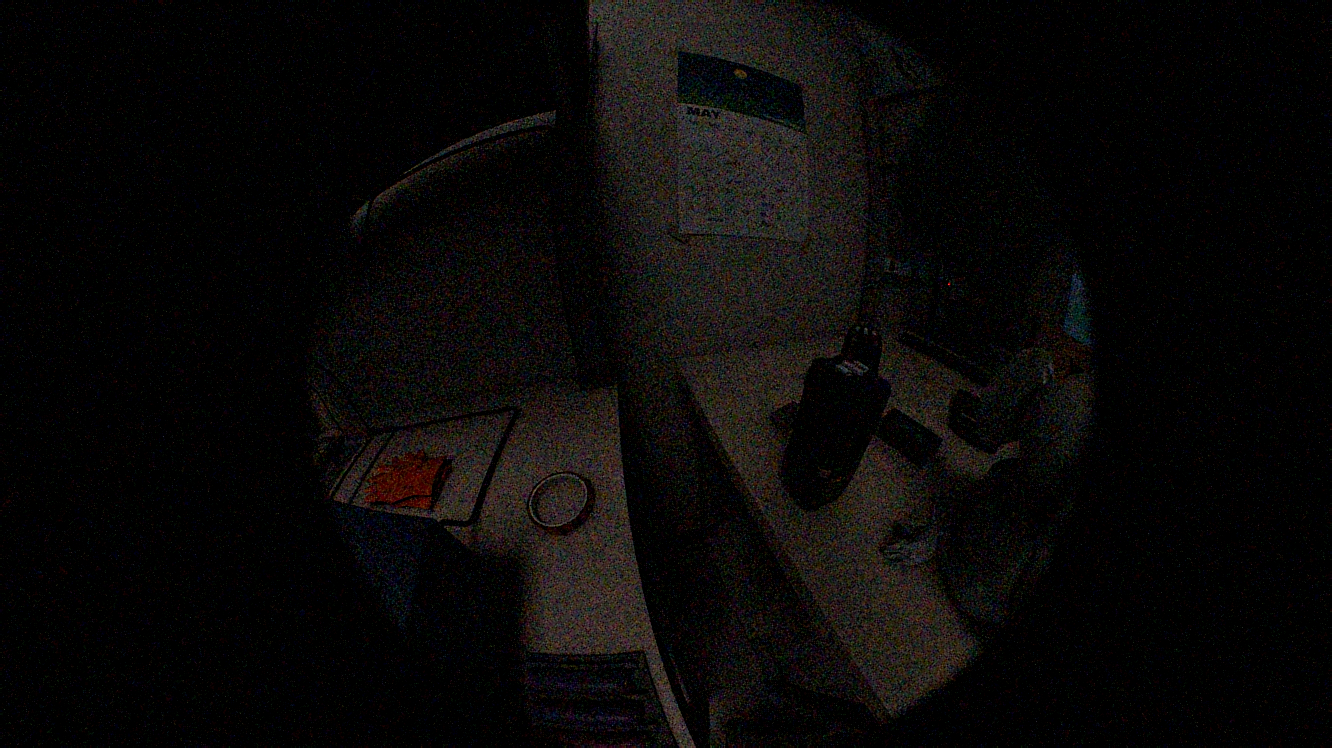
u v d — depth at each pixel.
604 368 0.401
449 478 0.187
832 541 0.154
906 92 0.154
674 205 0.362
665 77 0.218
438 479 0.170
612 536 0.169
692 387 0.386
